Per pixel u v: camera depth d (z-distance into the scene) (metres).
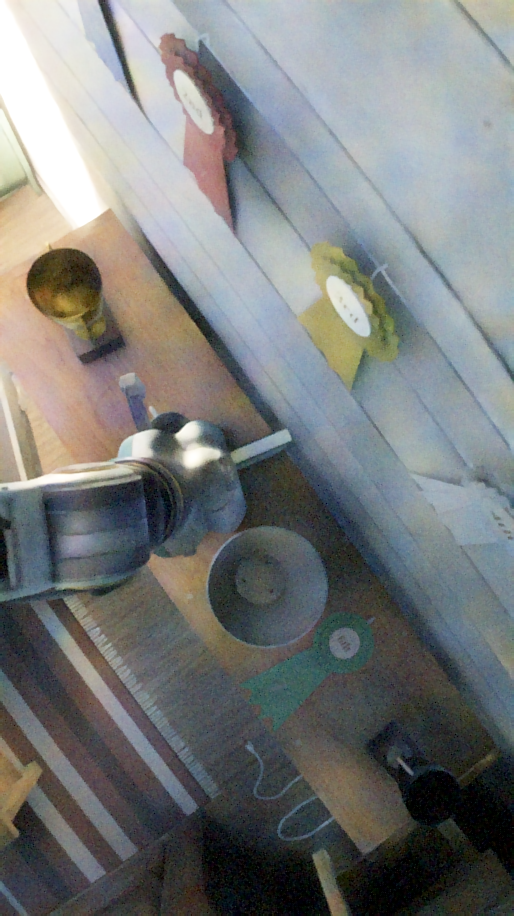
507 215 0.276
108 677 1.912
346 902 1.659
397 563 0.939
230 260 0.713
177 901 1.347
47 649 1.902
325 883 1.744
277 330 0.726
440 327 0.395
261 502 1.023
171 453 0.574
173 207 0.786
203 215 0.693
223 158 0.485
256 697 0.988
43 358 1.011
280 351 0.771
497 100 0.238
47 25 0.745
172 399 1.025
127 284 1.037
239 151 0.494
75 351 0.963
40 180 1.970
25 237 2.033
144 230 1.038
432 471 0.569
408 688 1.016
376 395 0.575
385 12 0.257
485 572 0.611
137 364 1.025
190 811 1.893
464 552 0.633
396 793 0.996
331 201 0.385
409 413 0.532
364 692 1.008
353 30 0.283
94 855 1.848
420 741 1.009
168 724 1.918
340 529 1.032
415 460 0.592
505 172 0.260
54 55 0.812
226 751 1.930
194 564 1.002
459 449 0.486
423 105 0.277
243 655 0.995
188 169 0.627
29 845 1.830
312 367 0.696
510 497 0.414
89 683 1.904
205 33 0.387
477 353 0.375
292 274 0.568
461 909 1.410
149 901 1.495
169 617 1.956
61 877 1.829
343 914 1.573
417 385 0.482
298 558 0.977
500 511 0.429
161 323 1.037
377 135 0.323
